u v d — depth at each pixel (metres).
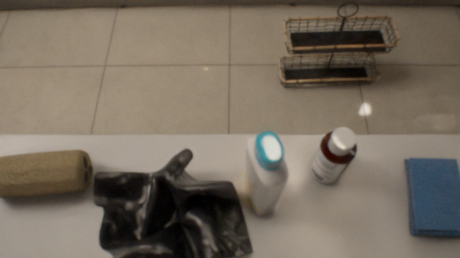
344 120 1.599
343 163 0.464
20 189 0.499
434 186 0.507
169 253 0.455
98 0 1.899
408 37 1.809
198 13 1.911
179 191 0.450
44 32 1.879
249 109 1.635
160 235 0.470
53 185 0.497
